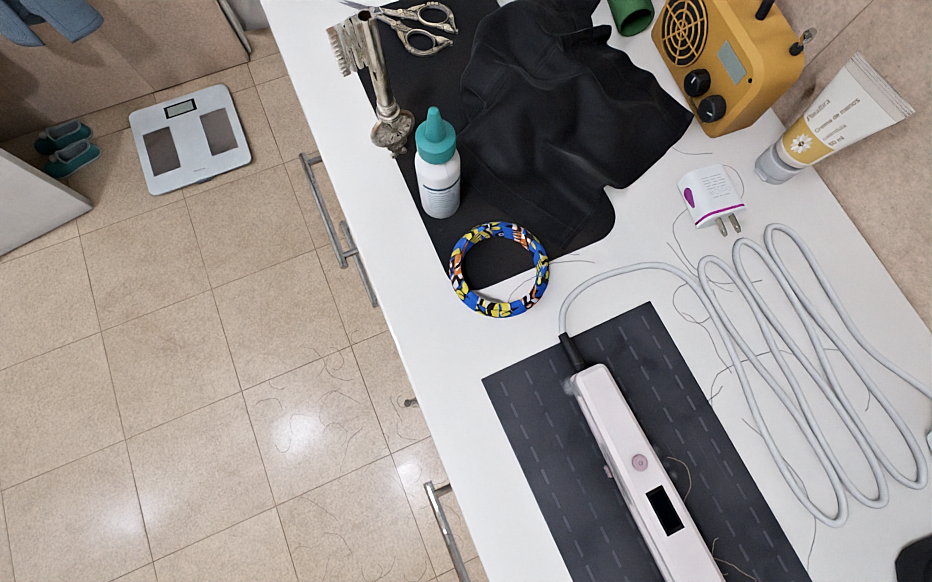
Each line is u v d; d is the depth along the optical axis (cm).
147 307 120.0
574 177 38.2
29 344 116.8
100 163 131.1
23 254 123.3
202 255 124.2
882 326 37.8
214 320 119.4
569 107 40.2
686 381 35.9
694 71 39.2
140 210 127.4
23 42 96.7
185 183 127.2
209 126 132.2
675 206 40.4
